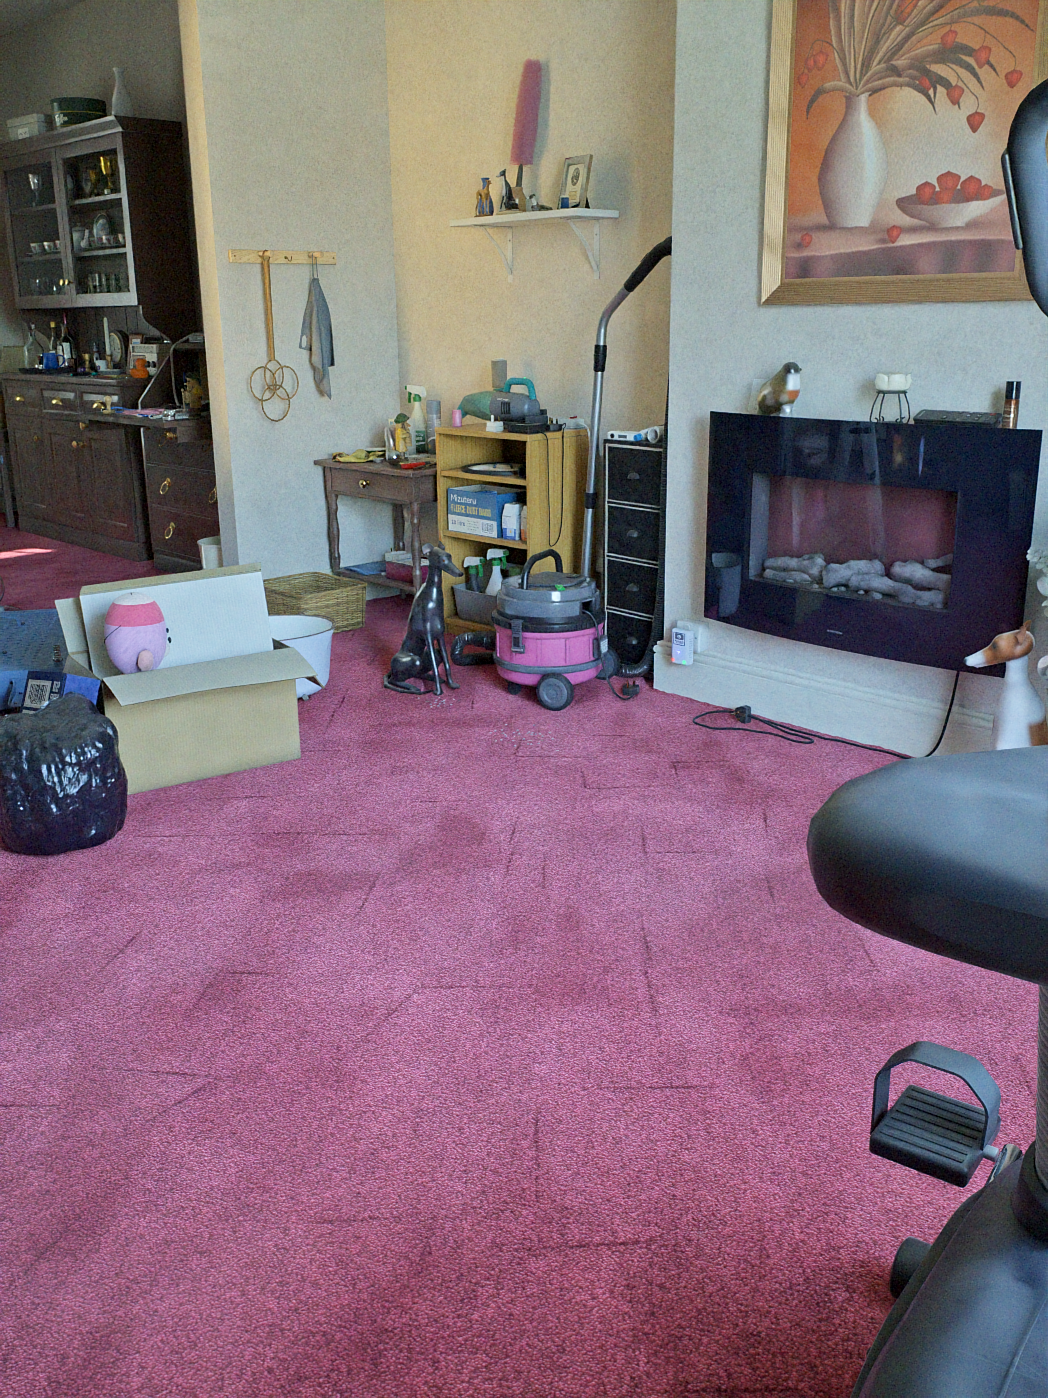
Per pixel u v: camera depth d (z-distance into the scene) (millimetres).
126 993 2219
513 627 3746
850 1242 1603
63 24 6493
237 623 3317
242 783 3207
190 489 5566
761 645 3623
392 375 5091
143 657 3074
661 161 3963
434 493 4606
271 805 3060
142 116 6122
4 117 7192
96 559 6206
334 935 2415
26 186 6728
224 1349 1451
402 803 3061
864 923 715
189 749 3198
